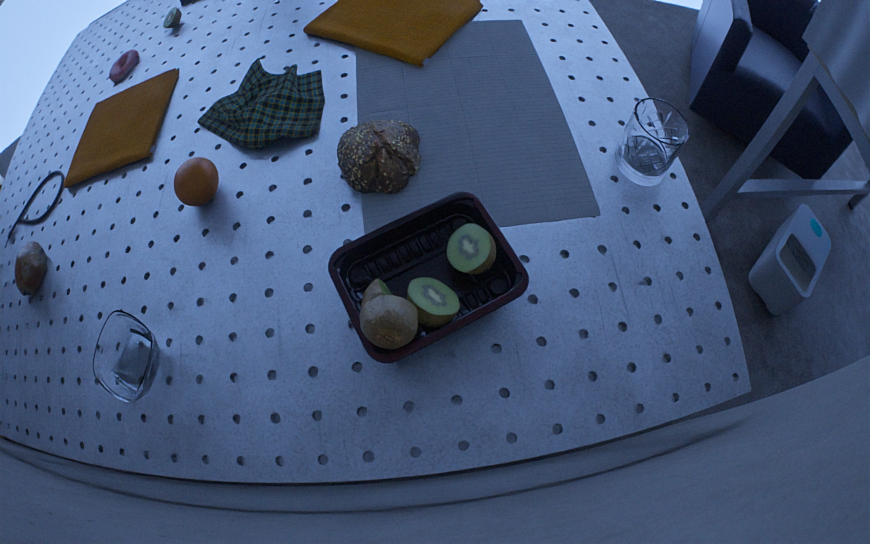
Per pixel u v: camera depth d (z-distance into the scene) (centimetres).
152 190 58.7
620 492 30.0
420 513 40.5
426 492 66.4
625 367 49.4
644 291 52.9
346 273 52.2
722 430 49.4
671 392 48.0
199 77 68.4
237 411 47.0
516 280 49.9
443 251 54.4
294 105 62.7
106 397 46.2
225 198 57.8
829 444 15.1
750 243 141.9
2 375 44.7
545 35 71.0
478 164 59.5
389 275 53.1
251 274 53.5
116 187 59.3
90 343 49.0
